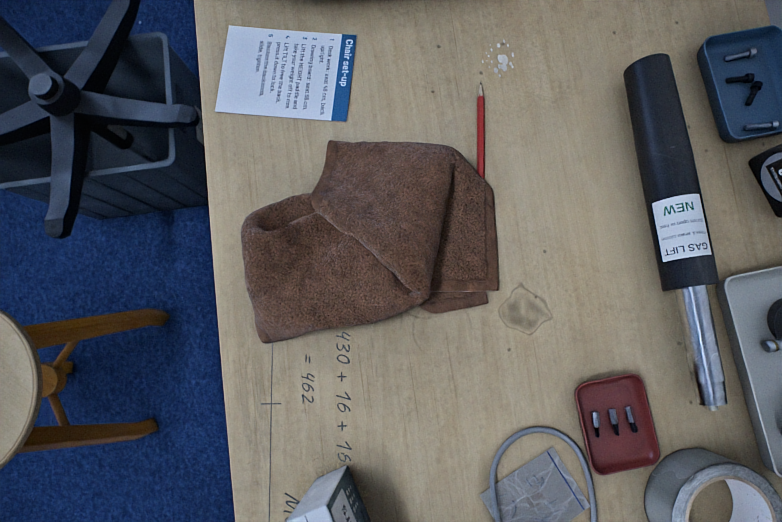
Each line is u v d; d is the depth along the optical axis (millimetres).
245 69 473
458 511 417
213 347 1147
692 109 467
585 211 453
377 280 407
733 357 434
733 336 423
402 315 440
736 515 410
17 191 934
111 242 1182
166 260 1176
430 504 418
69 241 1183
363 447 424
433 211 413
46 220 811
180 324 1154
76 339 881
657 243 424
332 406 429
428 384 432
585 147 462
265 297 408
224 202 455
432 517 416
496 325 439
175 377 1137
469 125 465
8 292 1165
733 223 451
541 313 440
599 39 477
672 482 386
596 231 451
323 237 432
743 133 459
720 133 456
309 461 423
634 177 458
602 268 446
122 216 1185
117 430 984
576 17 481
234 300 442
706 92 470
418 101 469
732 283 438
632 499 418
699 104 468
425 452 424
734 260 447
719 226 451
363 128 465
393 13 482
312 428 427
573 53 475
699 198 407
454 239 441
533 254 448
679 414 428
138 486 1103
